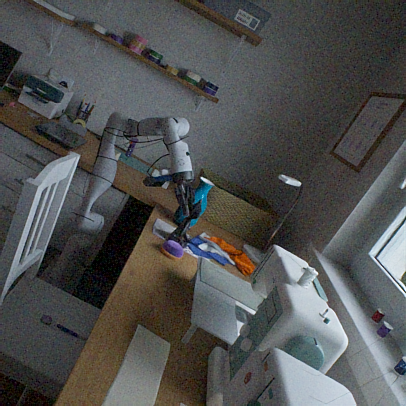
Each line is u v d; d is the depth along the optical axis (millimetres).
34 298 1487
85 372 864
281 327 863
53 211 1490
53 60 2539
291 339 855
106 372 893
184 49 2421
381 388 1015
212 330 1067
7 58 2331
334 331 859
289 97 2405
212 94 2374
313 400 594
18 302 1430
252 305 1309
